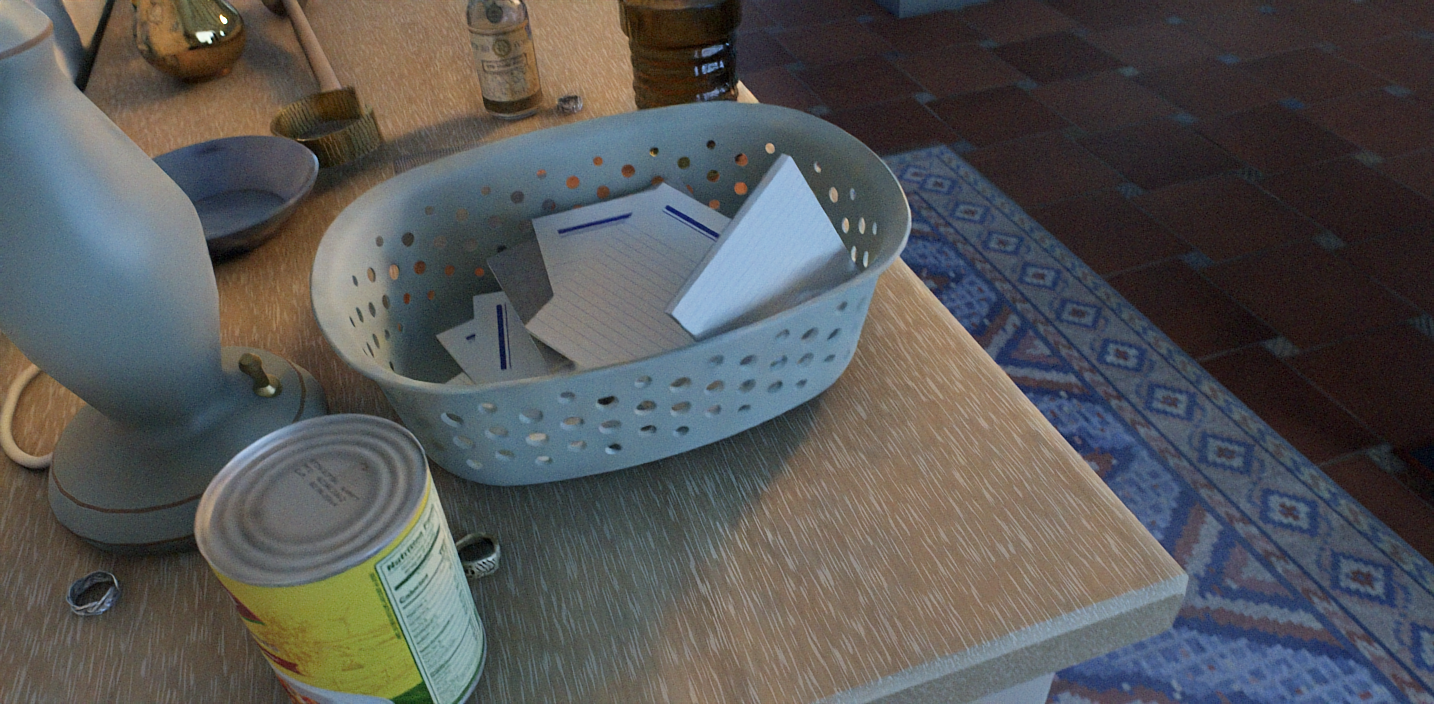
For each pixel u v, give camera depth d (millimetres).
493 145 529
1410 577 1563
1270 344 2013
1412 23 3132
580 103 765
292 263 627
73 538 459
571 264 518
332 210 674
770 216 400
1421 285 2127
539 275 521
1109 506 435
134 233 386
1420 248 2228
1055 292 2180
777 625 399
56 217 369
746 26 3453
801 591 411
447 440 428
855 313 454
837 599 407
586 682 385
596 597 415
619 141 545
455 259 538
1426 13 3183
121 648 411
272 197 681
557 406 409
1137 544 418
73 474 450
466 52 869
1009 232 2370
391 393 420
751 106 546
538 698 381
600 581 421
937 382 504
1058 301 2155
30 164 361
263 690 391
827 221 433
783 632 396
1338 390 1899
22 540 460
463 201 527
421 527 329
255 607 314
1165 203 2433
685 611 407
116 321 393
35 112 360
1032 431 473
